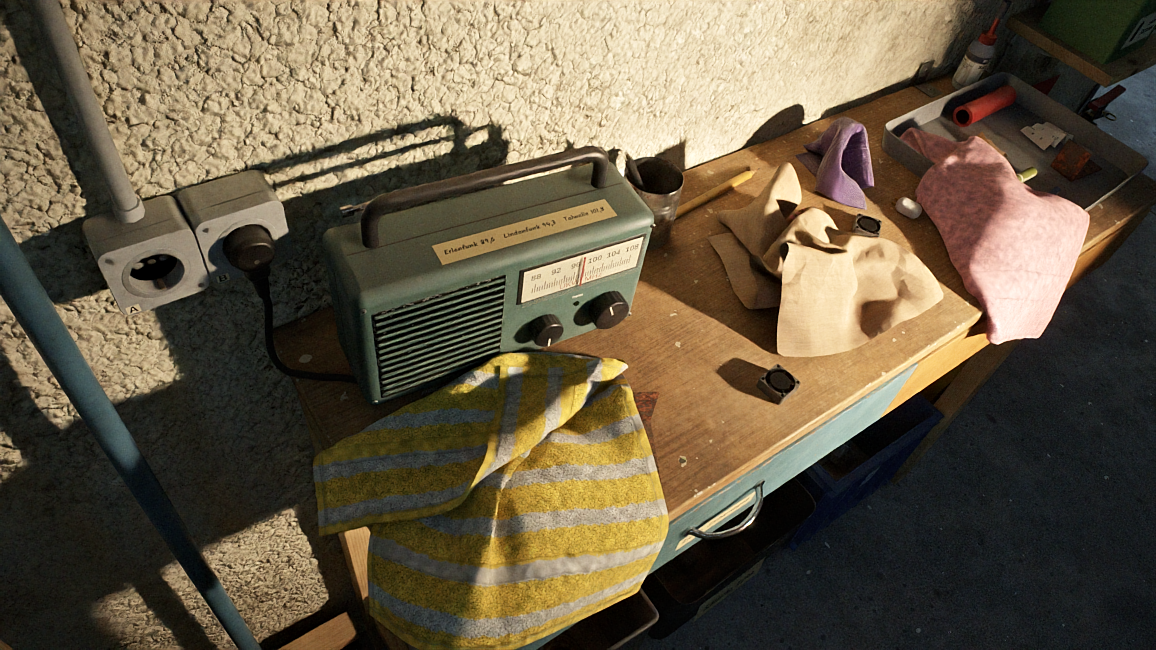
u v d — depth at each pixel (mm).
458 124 752
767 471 817
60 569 845
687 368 818
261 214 627
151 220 594
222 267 640
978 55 1255
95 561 868
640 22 804
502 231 683
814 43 1019
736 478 762
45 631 903
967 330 952
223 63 574
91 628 950
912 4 1098
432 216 683
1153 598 1719
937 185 1030
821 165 1037
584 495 679
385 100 683
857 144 1040
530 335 755
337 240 649
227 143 621
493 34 704
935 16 1159
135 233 583
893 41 1134
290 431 921
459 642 605
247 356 798
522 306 724
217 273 641
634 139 932
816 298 841
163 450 817
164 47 541
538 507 659
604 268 743
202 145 607
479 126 770
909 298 909
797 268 833
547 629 656
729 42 910
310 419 869
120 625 987
